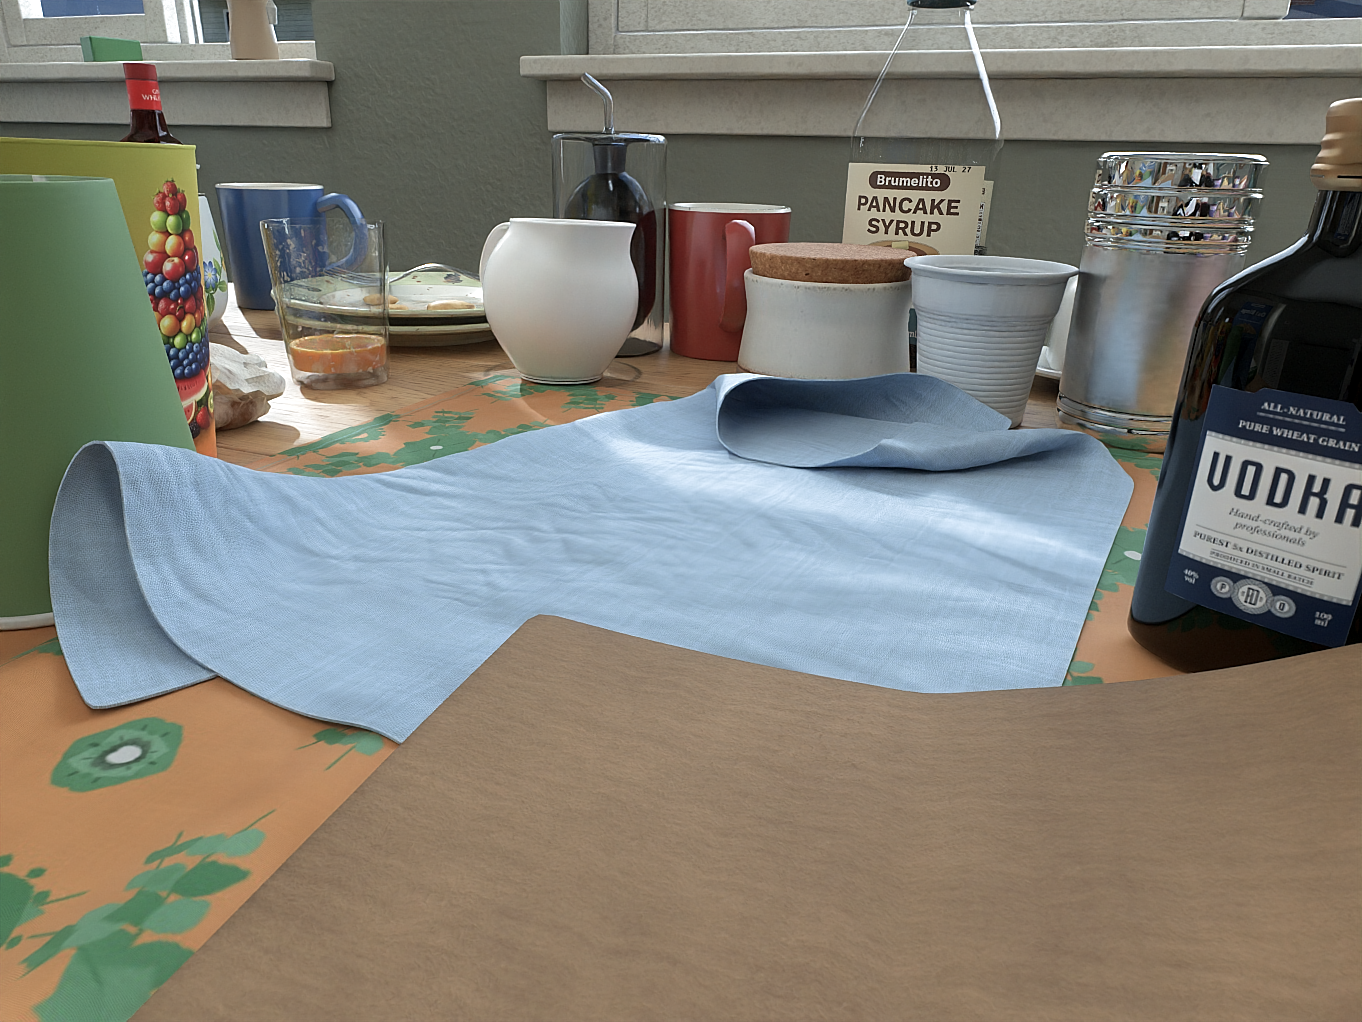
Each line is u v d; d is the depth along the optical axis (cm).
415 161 122.8
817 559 30.5
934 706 21.8
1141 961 14.0
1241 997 13.1
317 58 123.1
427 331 58.3
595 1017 13.7
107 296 25.2
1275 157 88.5
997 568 30.2
